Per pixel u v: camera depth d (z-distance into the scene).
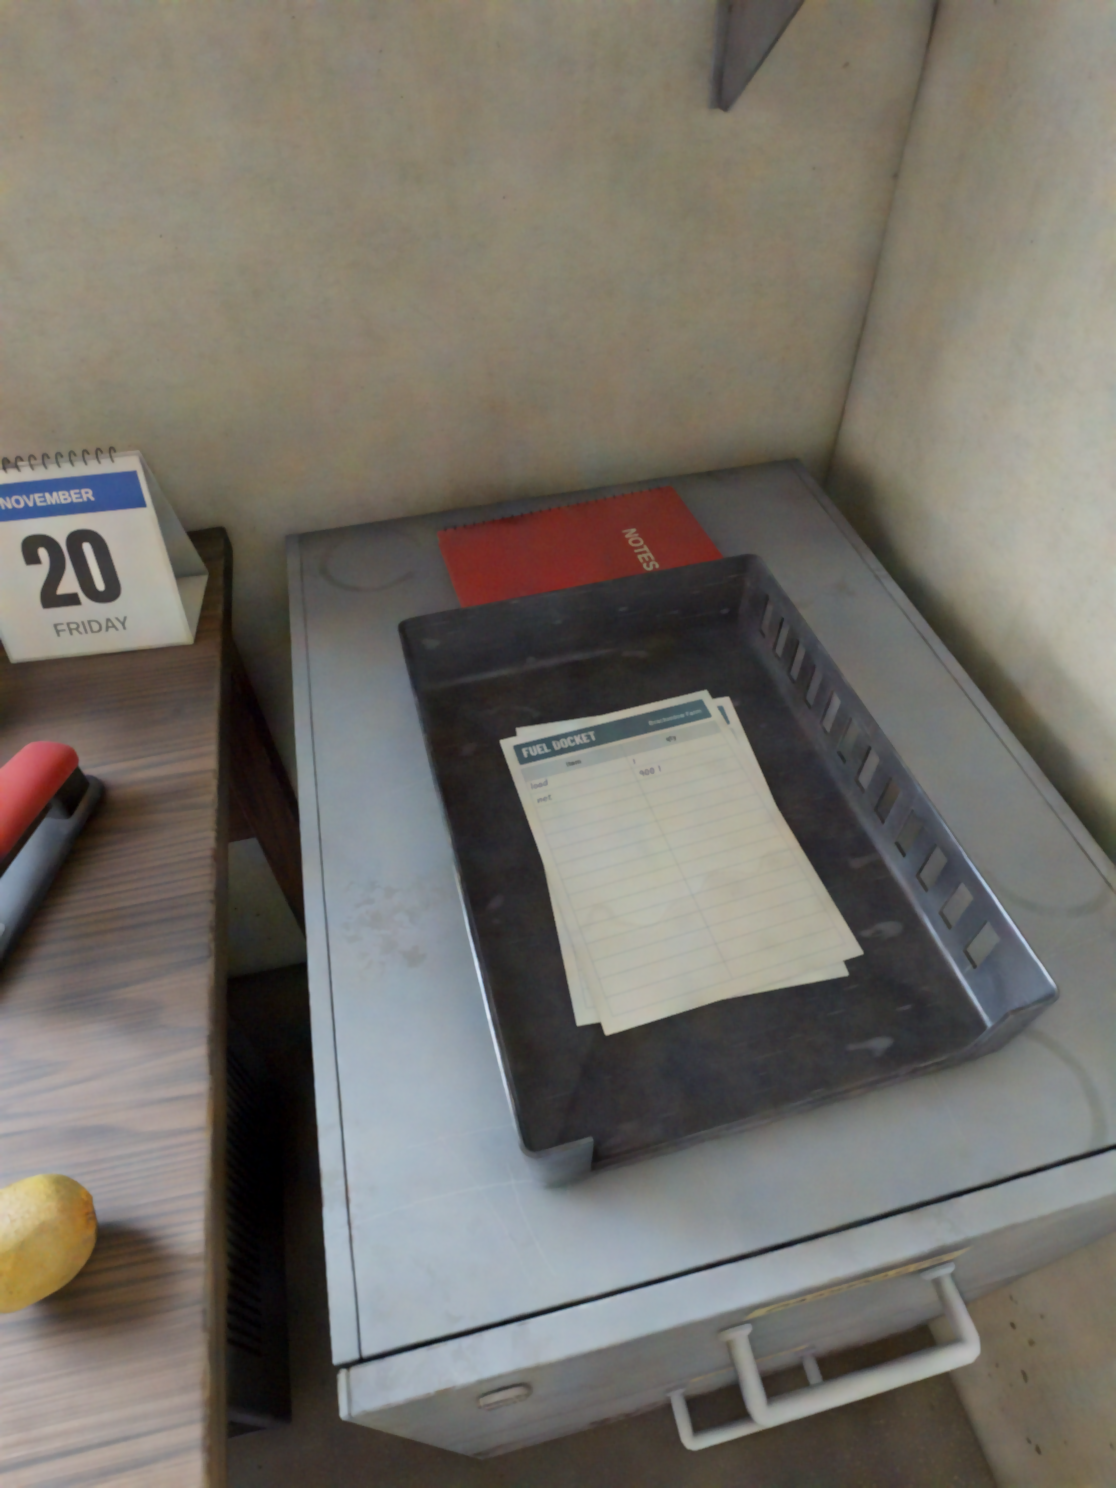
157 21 0.484
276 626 0.817
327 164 0.557
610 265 0.645
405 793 0.559
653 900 0.497
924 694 0.606
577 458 0.760
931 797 0.547
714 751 0.569
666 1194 0.401
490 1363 0.356
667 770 0.559
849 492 0.799
